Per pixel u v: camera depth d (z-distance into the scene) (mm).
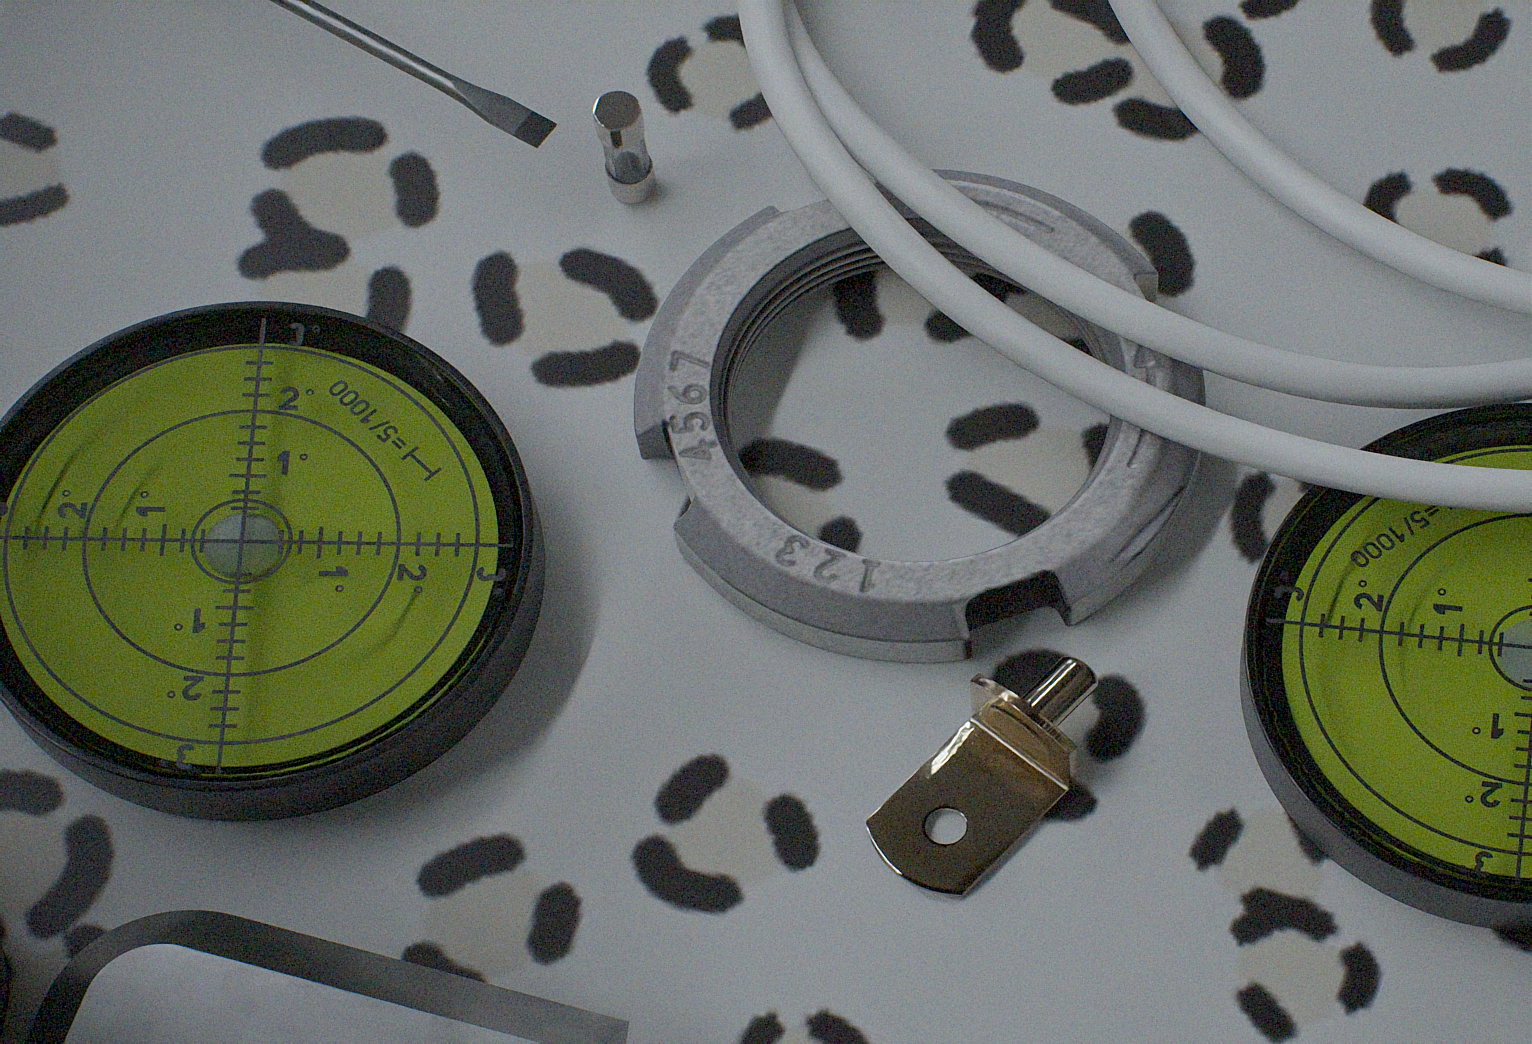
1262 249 487
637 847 460
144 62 498
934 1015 453
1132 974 455
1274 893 458
